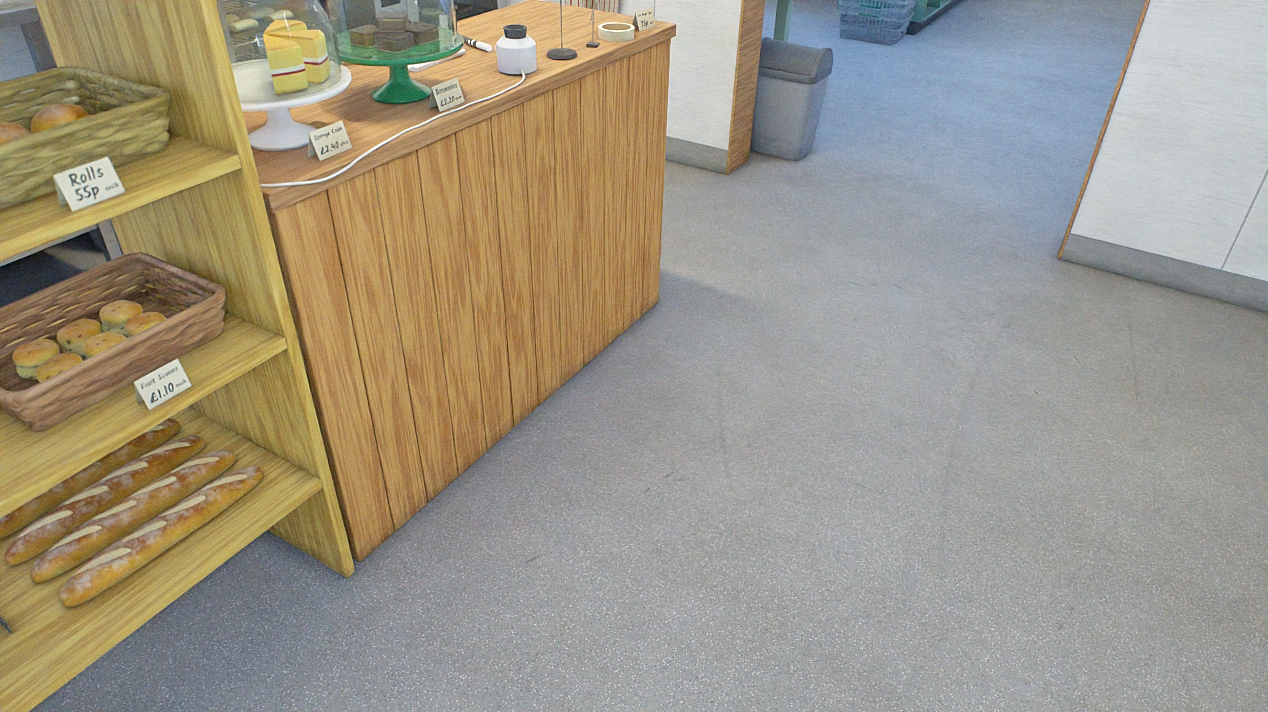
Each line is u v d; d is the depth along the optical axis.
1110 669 1.701
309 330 1.540
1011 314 2.824
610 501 2.066
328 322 1.575
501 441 2.239
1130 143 2.850
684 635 1.751
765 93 3.785
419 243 1.722
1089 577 1.899
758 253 3.138
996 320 2.791
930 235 3.294
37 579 1.436
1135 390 2.487
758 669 1.688
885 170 3.822
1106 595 1.857
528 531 1.979
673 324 2.726
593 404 2.377
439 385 1.934
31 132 1.266
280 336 1.487
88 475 1.623
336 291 1.567
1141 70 2.731
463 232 1.833
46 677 1.300
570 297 2.321
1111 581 1.890
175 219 1.486
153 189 1.188
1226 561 1.944
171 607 1.776
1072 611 1.820
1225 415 2.398
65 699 1.593
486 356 2.061
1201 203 2.824
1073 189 3.701
